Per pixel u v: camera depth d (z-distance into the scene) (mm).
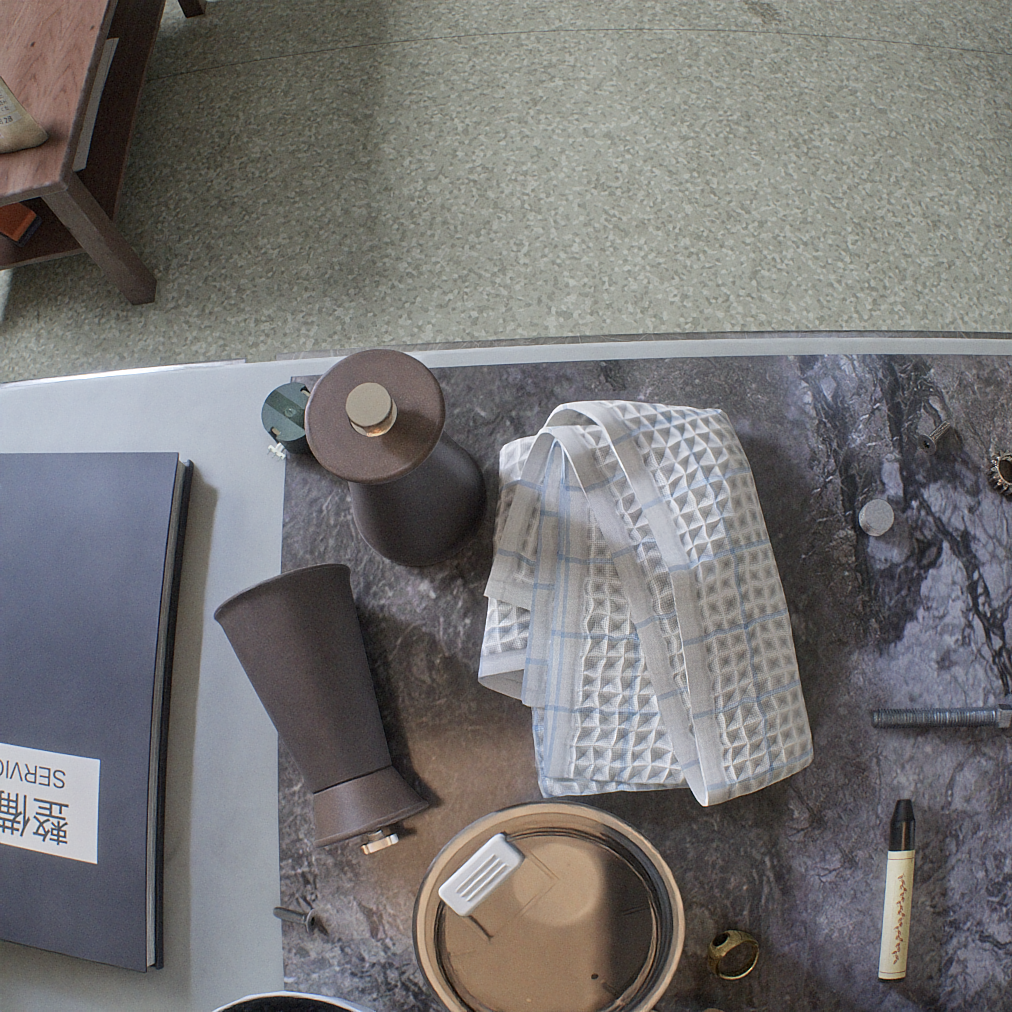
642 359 461
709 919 380
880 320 1236
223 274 1334
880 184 1304
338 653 379
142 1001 384
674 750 387
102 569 434
